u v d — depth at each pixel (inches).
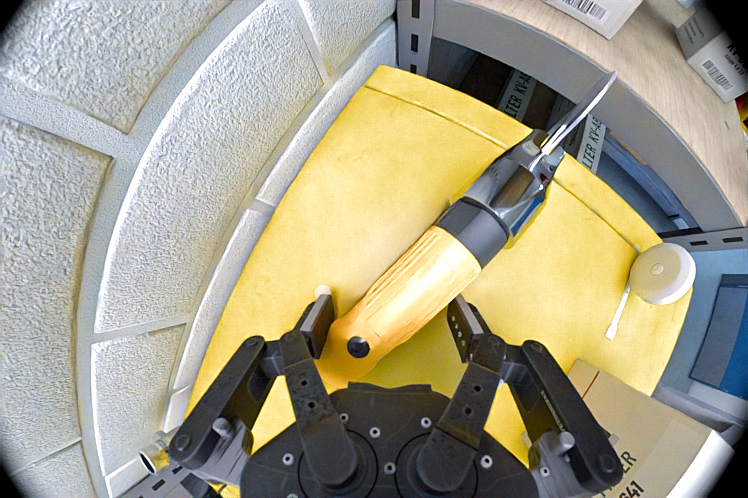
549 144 3.55
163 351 4.76
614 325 4.20
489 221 3.56
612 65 2.80
